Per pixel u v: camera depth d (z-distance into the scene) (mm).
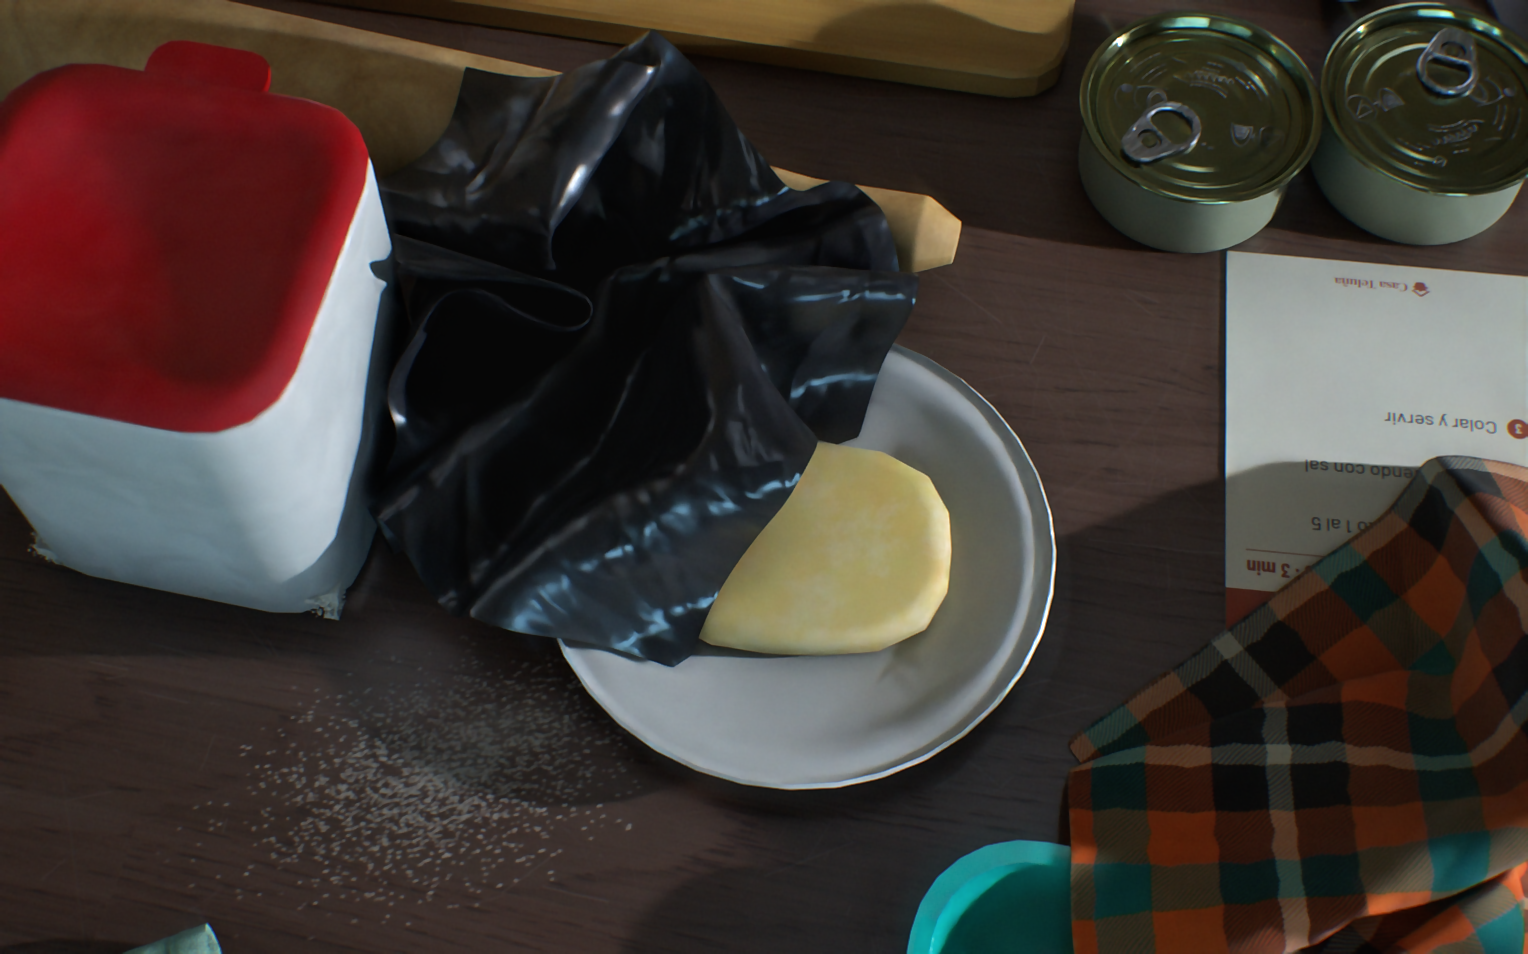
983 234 728
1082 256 724
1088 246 726
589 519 613
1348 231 728
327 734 643
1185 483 682
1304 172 740
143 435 555
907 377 683
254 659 655
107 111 597
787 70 763
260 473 574
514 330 674
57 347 560
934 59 746
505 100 679
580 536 613
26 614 662
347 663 654
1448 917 576
